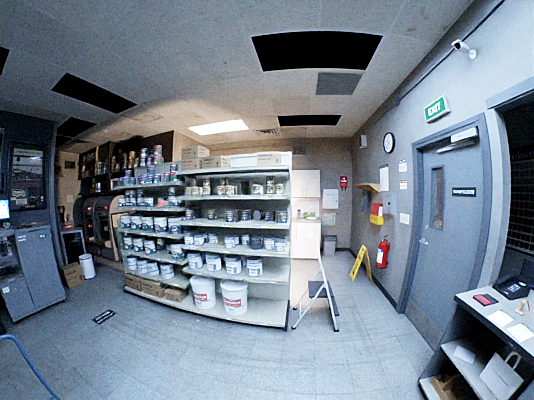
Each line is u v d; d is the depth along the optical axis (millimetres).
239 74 1696
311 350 1352
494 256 560
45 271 1241
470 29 376
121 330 1354
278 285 2127
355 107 2375
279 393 912
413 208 1597
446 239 1126
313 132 3765
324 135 3934
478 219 773
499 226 546
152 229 2054
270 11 855
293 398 859
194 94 2039
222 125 3299
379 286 2298
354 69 1471
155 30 877
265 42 1202
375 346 1246
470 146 807
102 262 3020
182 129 3310
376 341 1308
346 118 2846
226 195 1798
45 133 1492
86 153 3723
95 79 1196
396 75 1397
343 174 4062
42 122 1393
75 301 1545
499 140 502
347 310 1915
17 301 744
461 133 823
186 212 1896
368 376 935
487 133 582
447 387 465
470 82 601
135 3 567
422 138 1342
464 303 543
